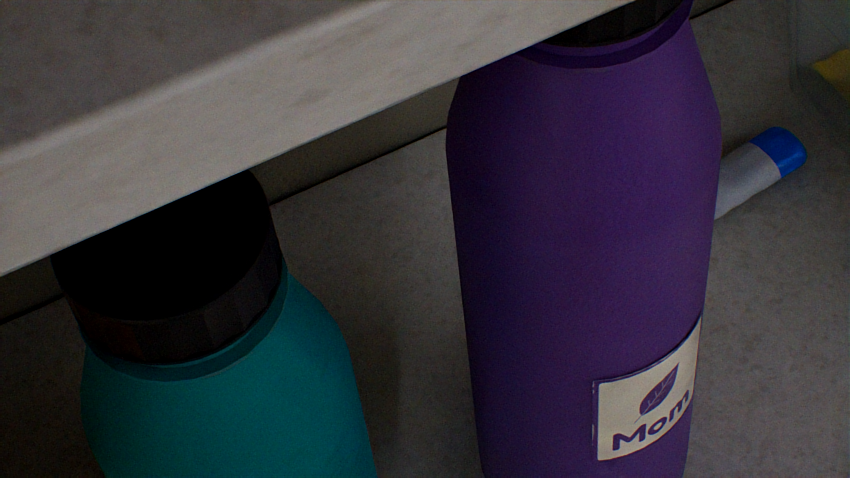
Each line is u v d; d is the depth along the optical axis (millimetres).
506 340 397
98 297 313
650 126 334
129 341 318
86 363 355
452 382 518
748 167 549
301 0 176
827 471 486
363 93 185
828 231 543
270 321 334
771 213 550
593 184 340
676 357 406
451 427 507
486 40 189
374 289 544
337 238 560
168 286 314
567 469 438
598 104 327
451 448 502
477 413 459
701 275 391
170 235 322
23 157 167
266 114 180
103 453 358
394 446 505
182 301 311
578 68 318
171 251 320
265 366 339
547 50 321
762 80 589
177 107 172
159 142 175
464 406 512
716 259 539
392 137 582
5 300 546
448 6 181
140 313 310
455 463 499
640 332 384
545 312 376
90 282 316
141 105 170
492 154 347
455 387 517
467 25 185
